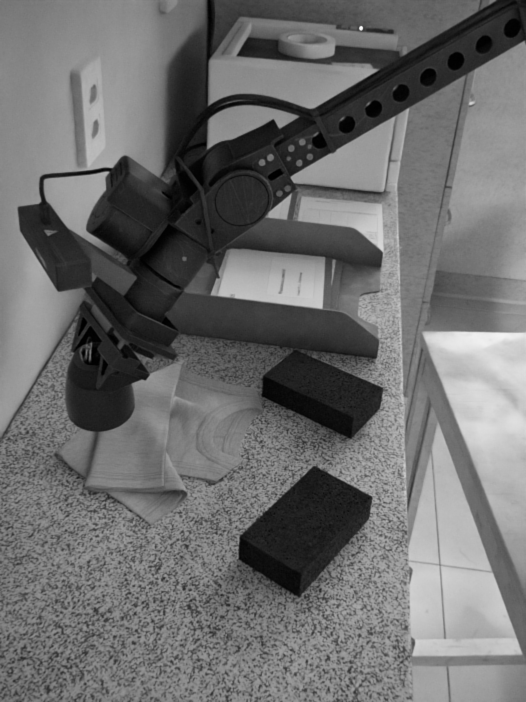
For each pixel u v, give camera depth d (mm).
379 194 1507
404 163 1922
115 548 766
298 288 1172
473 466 905
